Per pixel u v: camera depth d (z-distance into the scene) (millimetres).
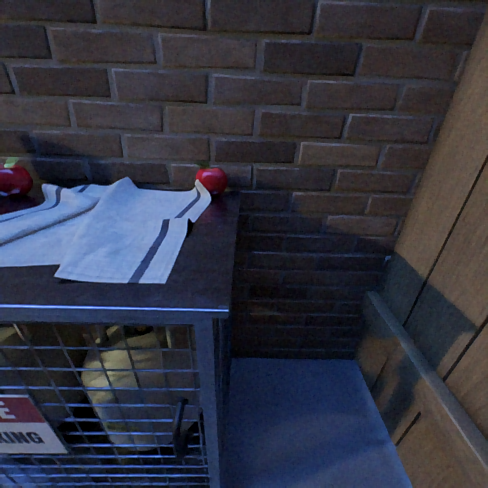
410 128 586
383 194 669
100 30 492
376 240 737
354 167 632
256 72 530
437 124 584
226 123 577
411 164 628
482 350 465
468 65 513
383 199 673
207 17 485
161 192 607
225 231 419
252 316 886
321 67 524
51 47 505
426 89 549
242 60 518
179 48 506
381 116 573
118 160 616
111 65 521
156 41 502
